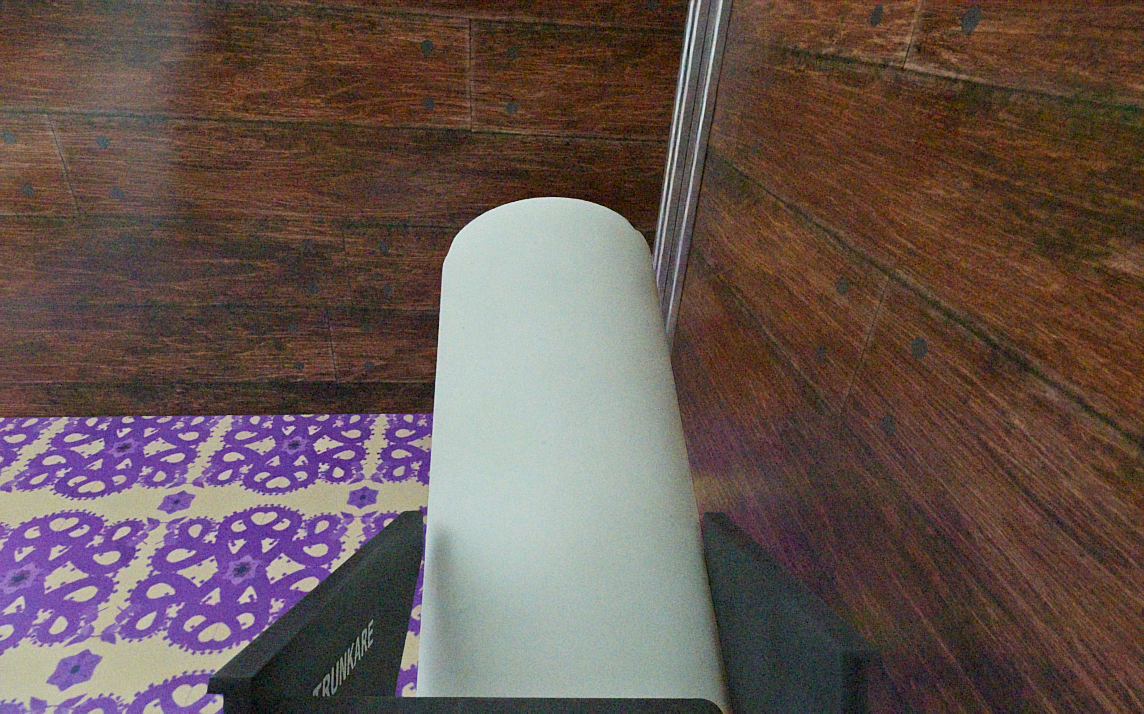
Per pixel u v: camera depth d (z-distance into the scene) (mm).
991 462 168
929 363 192
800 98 270
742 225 330
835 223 243
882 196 214
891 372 209
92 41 336
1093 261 140
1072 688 145
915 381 198
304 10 339
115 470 402
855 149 230
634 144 395
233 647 301
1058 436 149
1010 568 162
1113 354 136
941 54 187
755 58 314
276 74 353
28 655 291
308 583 336
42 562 336
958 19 180
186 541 355
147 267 399
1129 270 132
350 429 455
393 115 371
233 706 66
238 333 429
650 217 420
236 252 401
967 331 177
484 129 380
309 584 335
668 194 395
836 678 75
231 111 360
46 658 290
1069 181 146
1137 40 131
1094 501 140
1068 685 146
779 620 94
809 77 262
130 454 416
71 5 327
